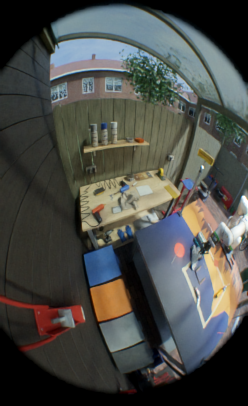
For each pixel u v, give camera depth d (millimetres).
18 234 188
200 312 275
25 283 138
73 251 788
